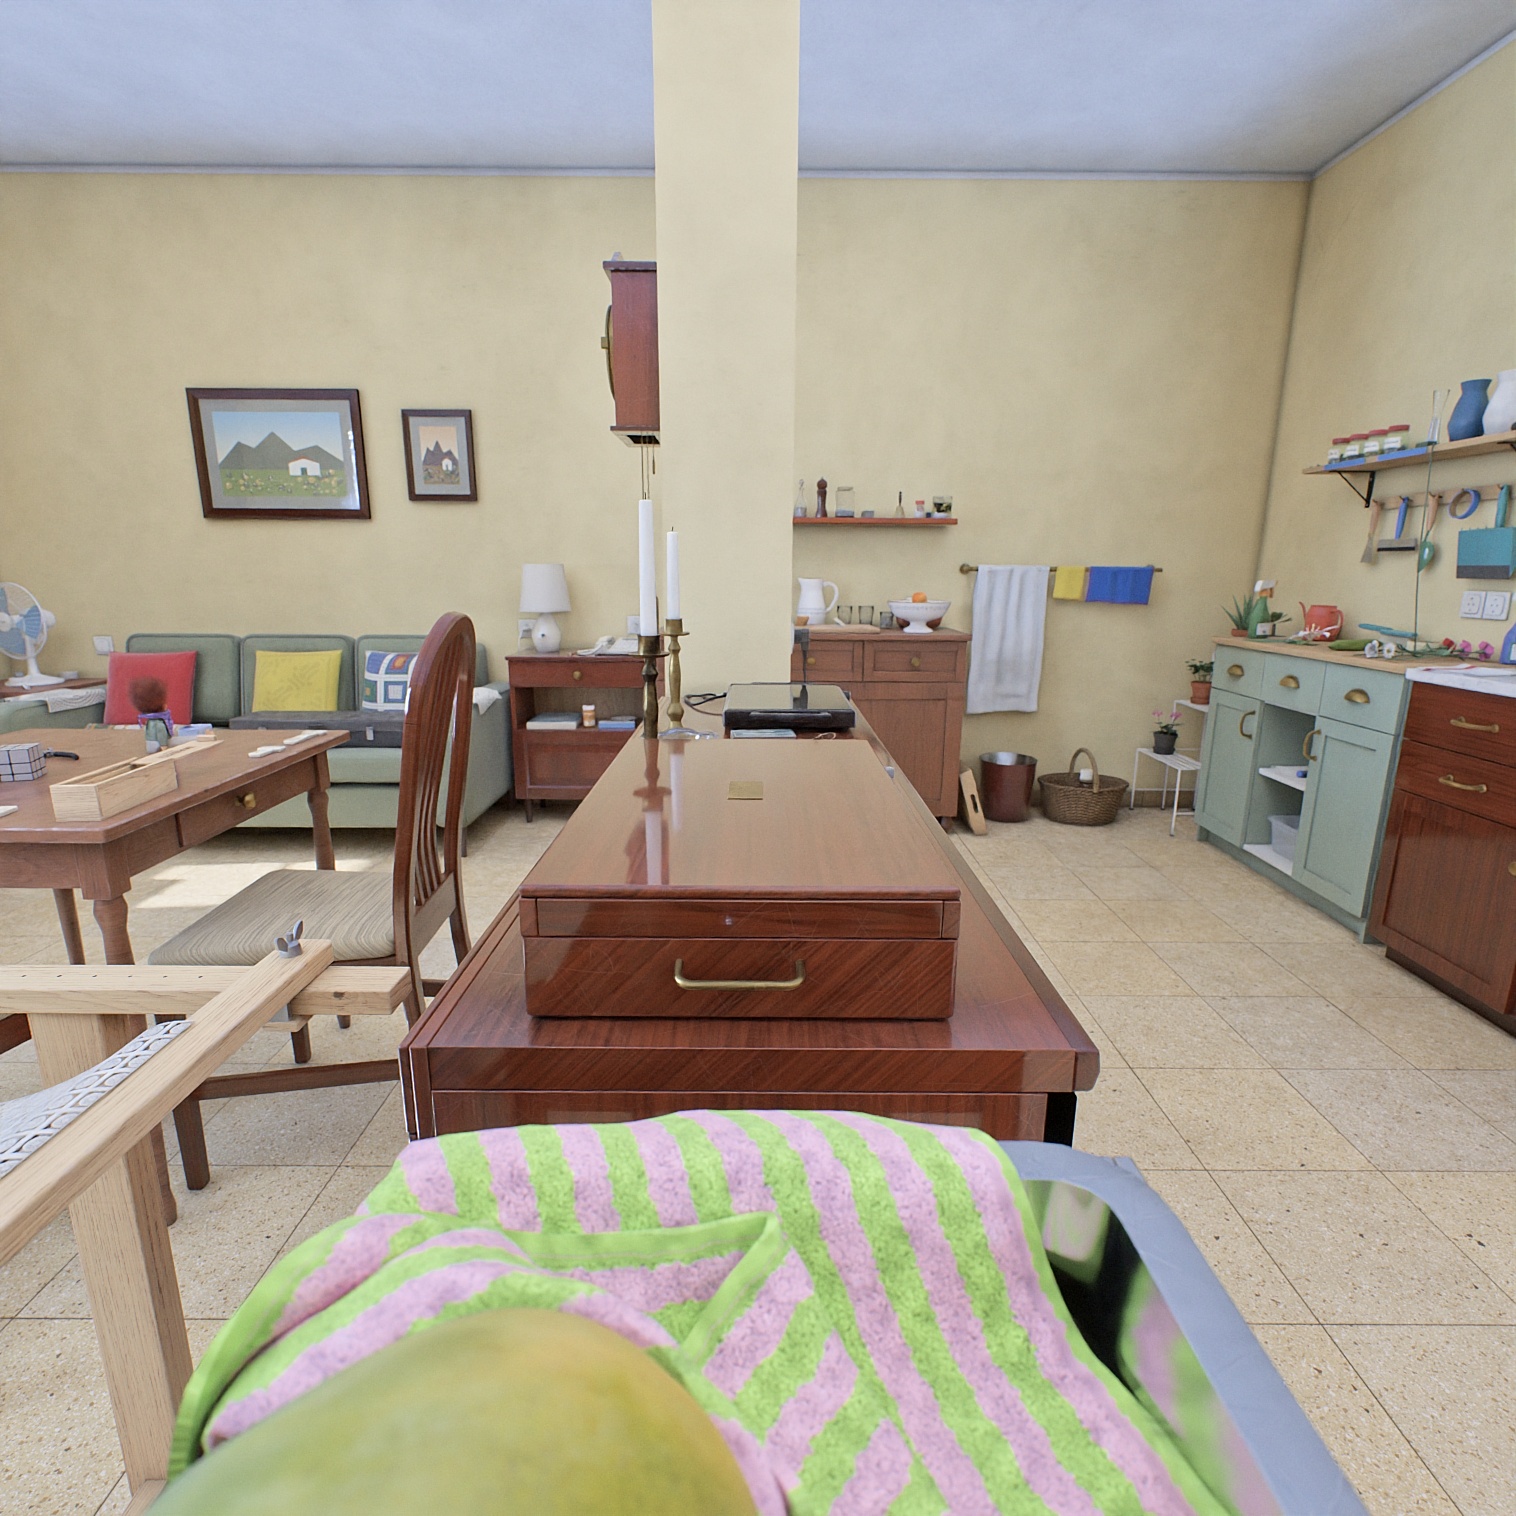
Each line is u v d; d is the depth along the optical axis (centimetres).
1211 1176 157.3
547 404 360.6
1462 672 211.9
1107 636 383.5
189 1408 21.6
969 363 357.0
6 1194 43.1
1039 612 371.8
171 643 358.0
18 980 69.7
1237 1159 161.8
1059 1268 31.4
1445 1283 133.9
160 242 346.2
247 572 376.8
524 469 366.7
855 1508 23.9
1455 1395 115.7
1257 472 367.1
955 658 338.9
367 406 360.8
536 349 355.6
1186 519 371.7
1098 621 382.0
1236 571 376.9
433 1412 15.2
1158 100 288.1
